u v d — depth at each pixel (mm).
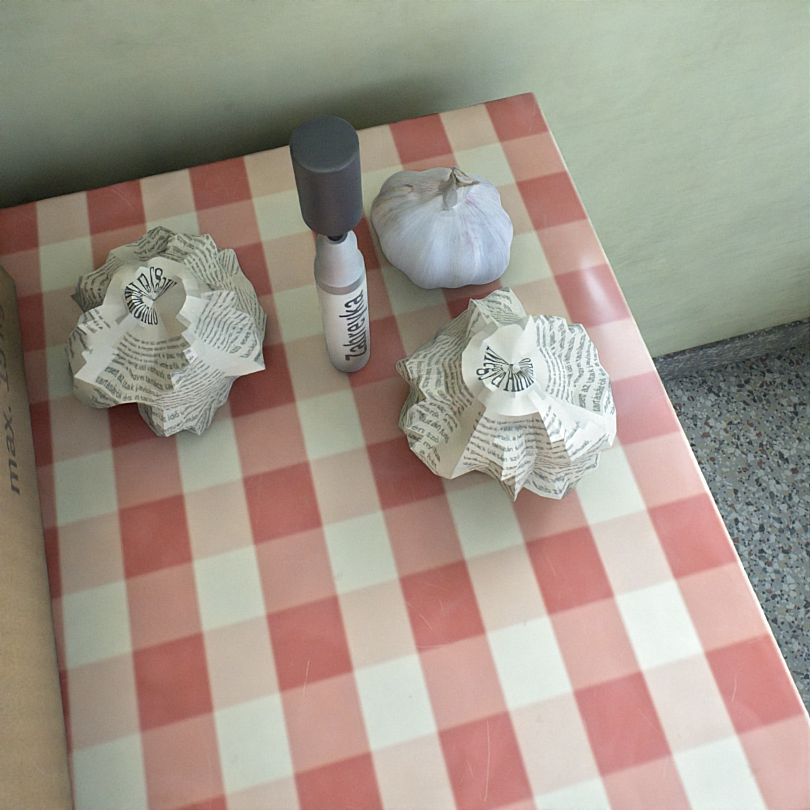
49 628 309
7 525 294
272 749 297
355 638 313
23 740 259
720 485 1083
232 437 352
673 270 820
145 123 441
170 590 323
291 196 408
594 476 340
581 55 486
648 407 353
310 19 407
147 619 318
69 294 386
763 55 533
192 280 325
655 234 734
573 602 317
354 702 303
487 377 302
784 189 720
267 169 416
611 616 315
